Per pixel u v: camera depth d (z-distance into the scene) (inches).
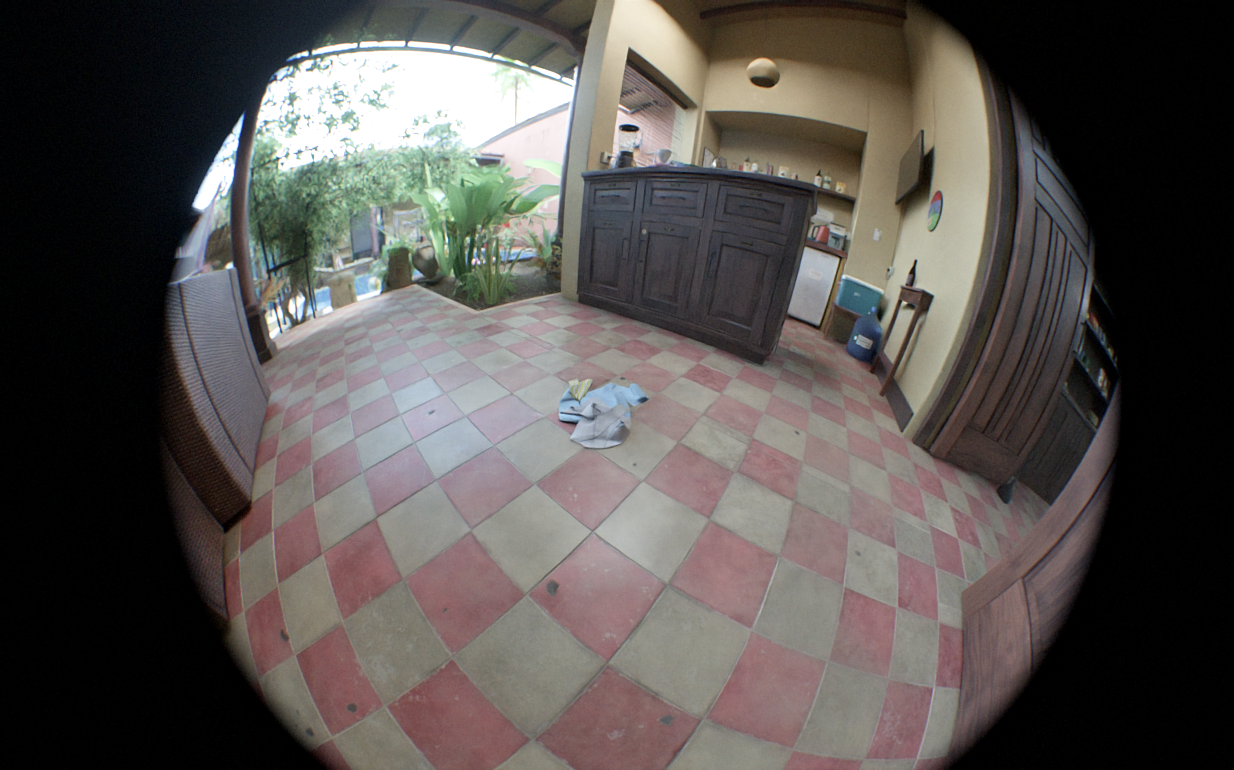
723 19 43.58
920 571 16.93
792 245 43.19
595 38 36.01
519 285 112.45
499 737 6.98
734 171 41.22
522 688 10.55
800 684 10.99
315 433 22.58
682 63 57.96
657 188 53.04
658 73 56.39
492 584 16.55
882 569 18.44
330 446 22.01
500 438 30.21
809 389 51.17
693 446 33.33
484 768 4.50
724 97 73.90
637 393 40.28
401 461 24.03
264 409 19.16
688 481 28.51
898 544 20.66
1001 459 24.70
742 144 98.87
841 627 14.38
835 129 60.43
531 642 13.56
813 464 32.21
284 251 45.75
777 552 21.53
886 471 31.57
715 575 19.69
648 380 45.76
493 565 17.90
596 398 37.72
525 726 8.22
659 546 21.80
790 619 15.89
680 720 9.80
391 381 36.23
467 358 45.48
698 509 25.51
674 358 54.45
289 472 16.04
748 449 33.80
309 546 11.58
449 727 6.28
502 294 97.48
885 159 52.41
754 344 56.27
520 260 184.10
